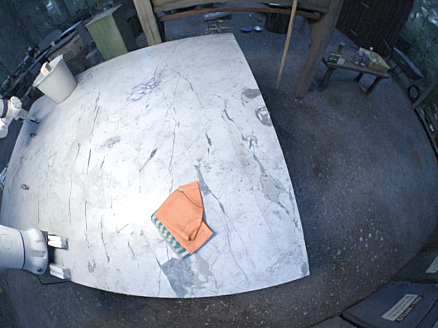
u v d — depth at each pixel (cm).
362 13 173.5
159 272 39.9
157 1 67.8
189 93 65.7
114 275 38.9
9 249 18.8
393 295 52.7
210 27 247.8
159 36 89.2
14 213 45.4
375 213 110.4
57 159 57.2
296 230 43.1
